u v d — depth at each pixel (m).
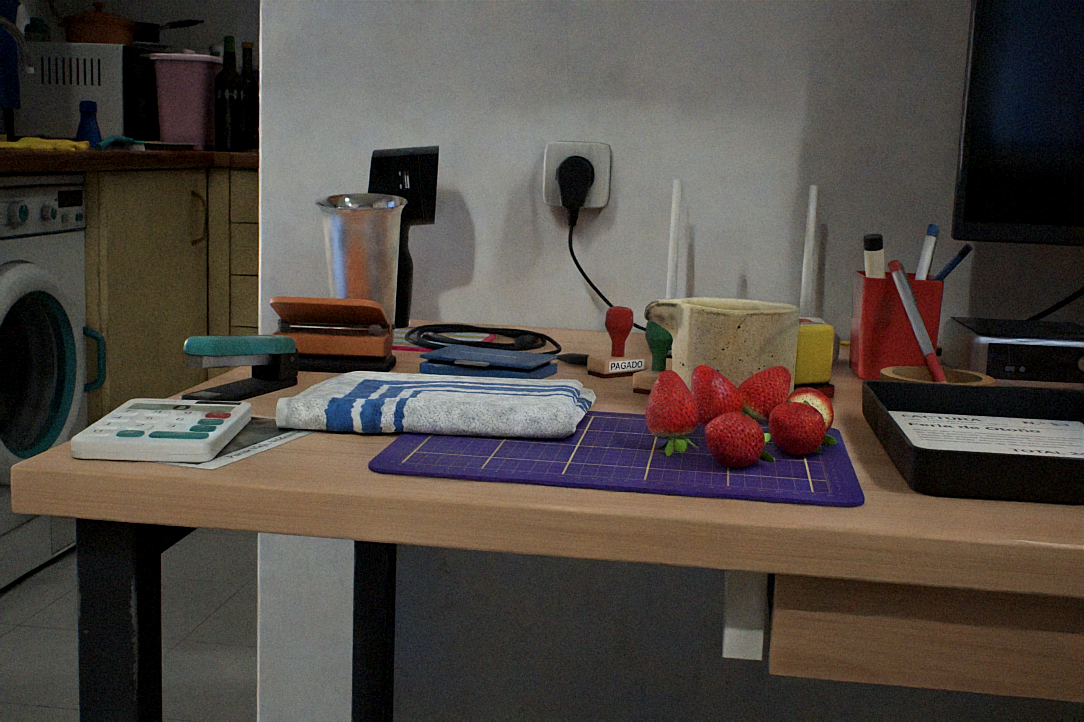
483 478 0.796
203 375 3.554
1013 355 1.166
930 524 0.741
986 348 1.168
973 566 0.720
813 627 0.769
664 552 0.743
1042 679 0.755
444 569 1.558
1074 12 1.223
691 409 0.861
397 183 1.406
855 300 1.226
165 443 0.809
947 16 1.387
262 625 1.601
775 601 0.770
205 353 0.974
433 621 1.570
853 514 0.755
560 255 1.482
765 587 0.789
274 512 0.772
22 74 3.556
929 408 1.028
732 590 0.793
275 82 1.497
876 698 1.509
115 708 0.840
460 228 1.493
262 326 1.544
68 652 2.431
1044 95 1.239
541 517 0.750
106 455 0.809
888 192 1.422
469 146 1.478
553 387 1.003
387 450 0.853
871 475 0.850
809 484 0.807
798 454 0.873
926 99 1.402
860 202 1.428
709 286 1.464
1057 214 1.252
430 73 1.471
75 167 2.734
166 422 0.864
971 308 1.429
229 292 3.540
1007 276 1.418
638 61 1.438
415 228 1.500
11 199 2.635
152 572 0.849
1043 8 1.227
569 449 0.875
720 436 0.814
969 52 1.247
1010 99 1.244
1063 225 1.253
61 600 2.696
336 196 1.272
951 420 0.999
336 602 1.583
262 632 1.603
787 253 1.447
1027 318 1.422
